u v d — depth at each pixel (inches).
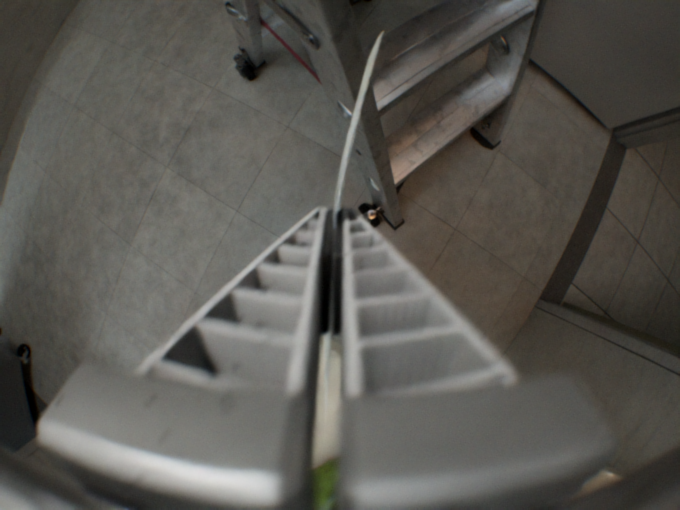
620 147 36.11
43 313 37.70
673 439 11.89
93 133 35.40
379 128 16.65
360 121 15.22
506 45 19.84
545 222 37.04
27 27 26.51
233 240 36.96
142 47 34.38
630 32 18.65
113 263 37.07
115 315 37.72
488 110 24.71
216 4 34.03
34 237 36.58
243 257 37.14
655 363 17.19
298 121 35.81
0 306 37.60
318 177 36.41
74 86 34.56
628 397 17.92
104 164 35.85
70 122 35.11
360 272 2.24
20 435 32.44
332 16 8.91
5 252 36.72
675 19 13.19
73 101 34.80
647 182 36.57
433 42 15.22
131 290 37.41
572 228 37.13
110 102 35.04
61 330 37.95
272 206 36.66
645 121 28.77
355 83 12.53
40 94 34.39
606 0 17.59
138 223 36.65
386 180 22.92
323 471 7.51
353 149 22.31
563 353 28.46
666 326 38.83
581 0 19.77
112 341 38.06
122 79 34.77
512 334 38.29
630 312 38.38
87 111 35.05
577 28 23.46
